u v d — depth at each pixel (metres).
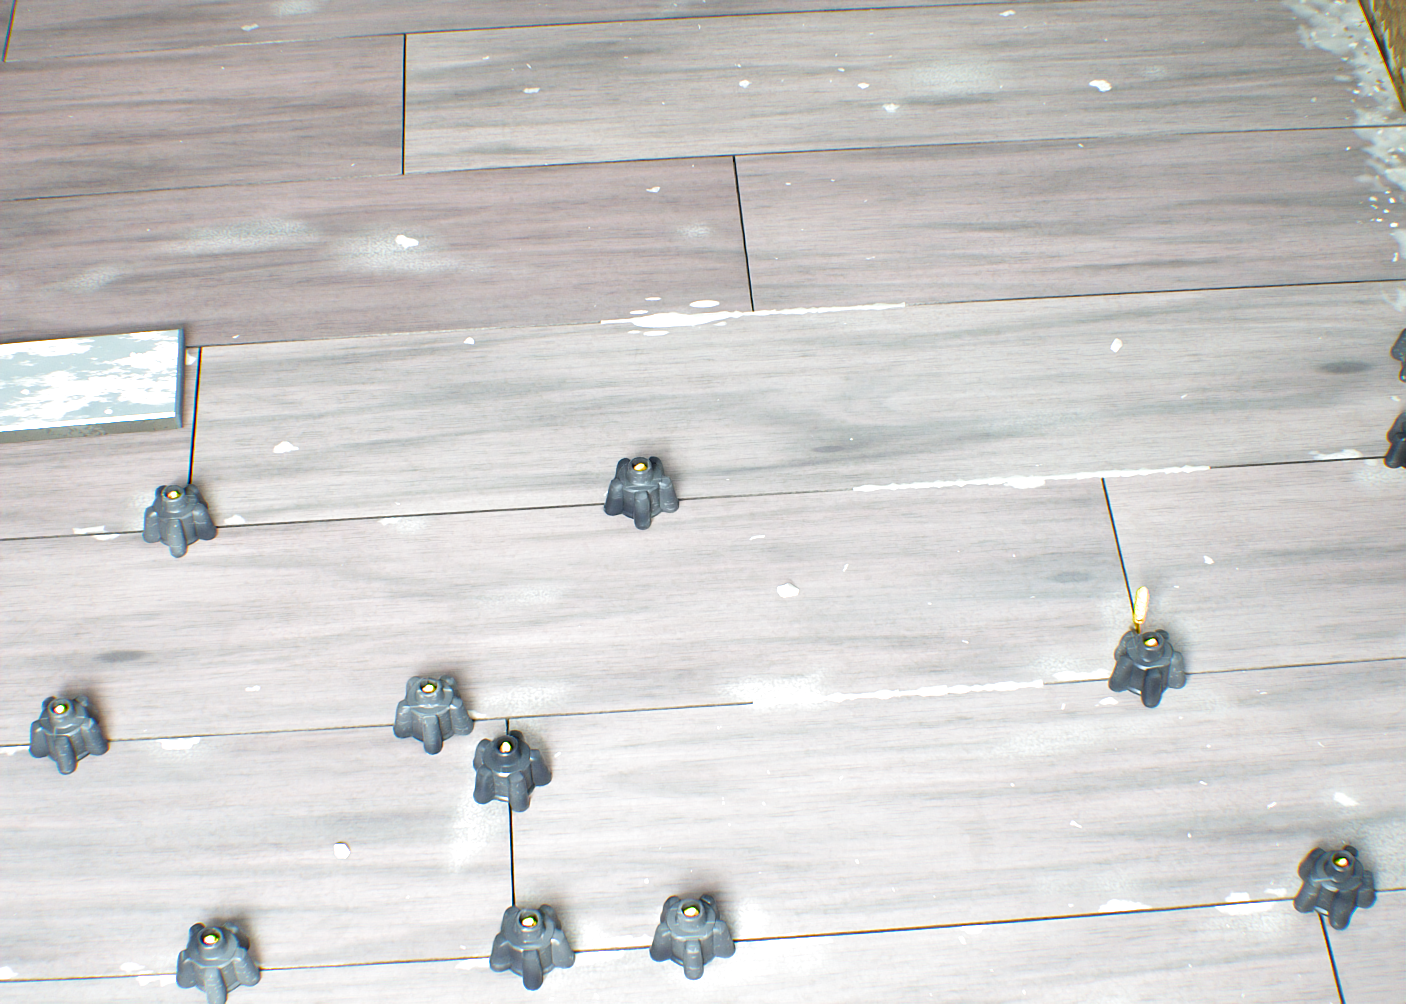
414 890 1.809
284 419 2.116
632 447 2.091
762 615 1.974
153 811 1.855
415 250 2.250
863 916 1.792
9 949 1.775
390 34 2.456
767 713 1.911
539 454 2.087
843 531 2.030
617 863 1.823
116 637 1.963
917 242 2.252
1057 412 2.114
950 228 2.263
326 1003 1.747
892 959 1.768
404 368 2.154
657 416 2.114
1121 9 2.473
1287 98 2.383
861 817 1.848
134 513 2.048
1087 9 2.473
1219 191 2.295
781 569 2.004
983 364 2.151
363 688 1.929
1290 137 2.345
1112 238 2.254
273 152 2.341
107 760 1.885
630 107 2.377
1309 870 1.794
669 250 2.247
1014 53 2.427
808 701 1.918
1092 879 1.810
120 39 2.458
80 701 1.884
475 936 1.783
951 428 2.103
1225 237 2.254
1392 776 1.865
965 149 2.334
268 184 2.311
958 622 1.967
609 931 1.786
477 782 1.847
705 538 2.026
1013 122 2.360
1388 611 1.969
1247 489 2.055
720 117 2.367
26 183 2.318
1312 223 2.266
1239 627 1.961
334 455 2.088
